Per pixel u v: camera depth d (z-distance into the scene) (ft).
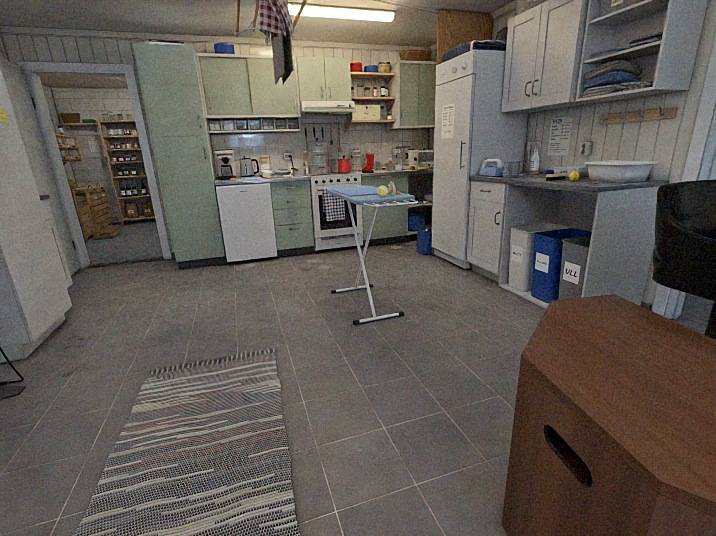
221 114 12.599
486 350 7.030
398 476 4.402
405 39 13.910
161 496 4.244
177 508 4.091
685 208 4.877
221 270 12.591
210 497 4.207
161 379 6.475
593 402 2.551
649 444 2.182
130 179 22.529
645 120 7.767
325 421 5.347
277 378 6.360
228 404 5.767
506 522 3.691
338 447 4.869
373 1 10.227
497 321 8.166
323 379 6.336
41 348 7.782
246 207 12.708
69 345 7.828
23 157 7.882
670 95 7.274
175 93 11.228
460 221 11.241
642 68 7.632
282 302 9.680
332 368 6.647
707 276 4.144
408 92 14.426
